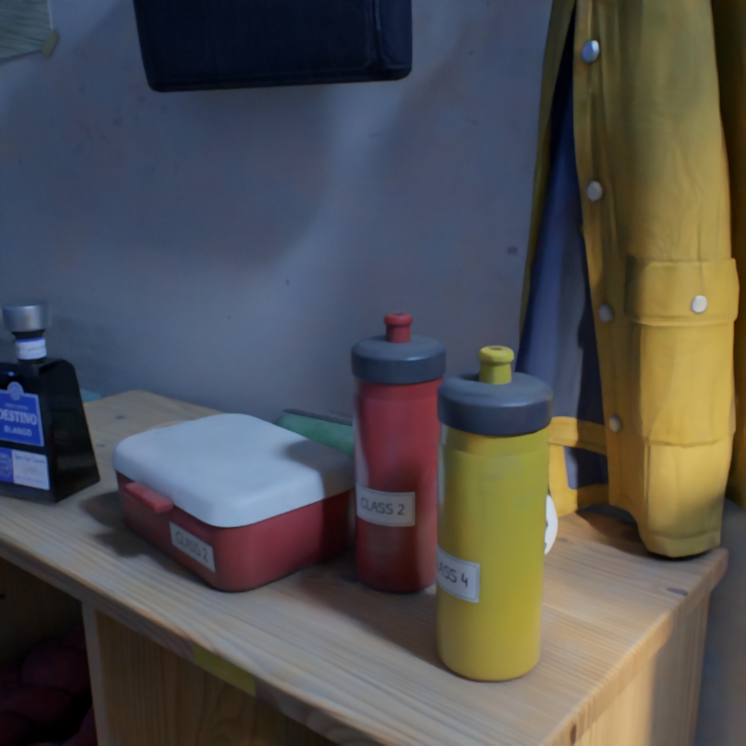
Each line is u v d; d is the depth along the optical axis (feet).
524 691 1.682
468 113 2.577
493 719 1.602
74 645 3.364
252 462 2.203
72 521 2.474
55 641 3.437
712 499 2.142
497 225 2.598
